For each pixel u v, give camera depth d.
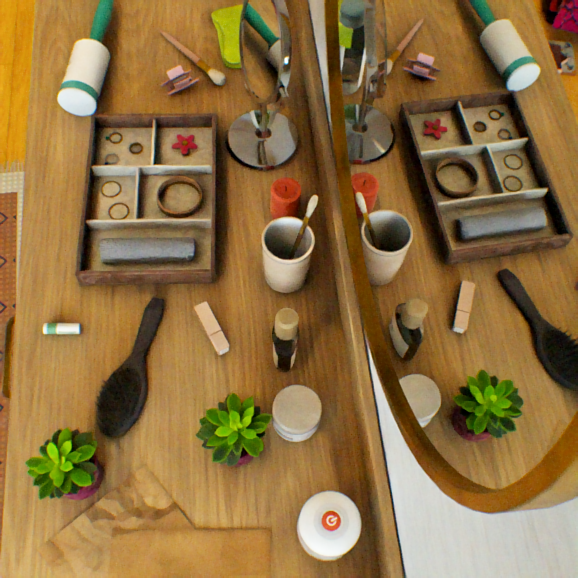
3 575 0.863
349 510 0.836
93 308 1.022
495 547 0.514
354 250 0.852
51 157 1.133
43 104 1.178
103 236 1.067
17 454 0.927
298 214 1.100
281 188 1.062
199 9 1.289
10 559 0.871
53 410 0.954
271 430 0.957
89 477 0.836
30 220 1.080
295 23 1.280
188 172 1.117
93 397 0.965
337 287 1.039
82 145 1.146
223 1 1.301
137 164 1.127
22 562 0.870
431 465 0.565
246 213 1.105
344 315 0.996
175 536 0.889
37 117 1.166
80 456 0.844
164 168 1.105
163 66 1.226
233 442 0.851
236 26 1.250
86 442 0.856
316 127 1.121
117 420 0.937
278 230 1.008
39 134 1.151
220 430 0.861
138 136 1.151
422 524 0.724
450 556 0.632
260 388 0.982
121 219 1.080
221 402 0.889
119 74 1.214
